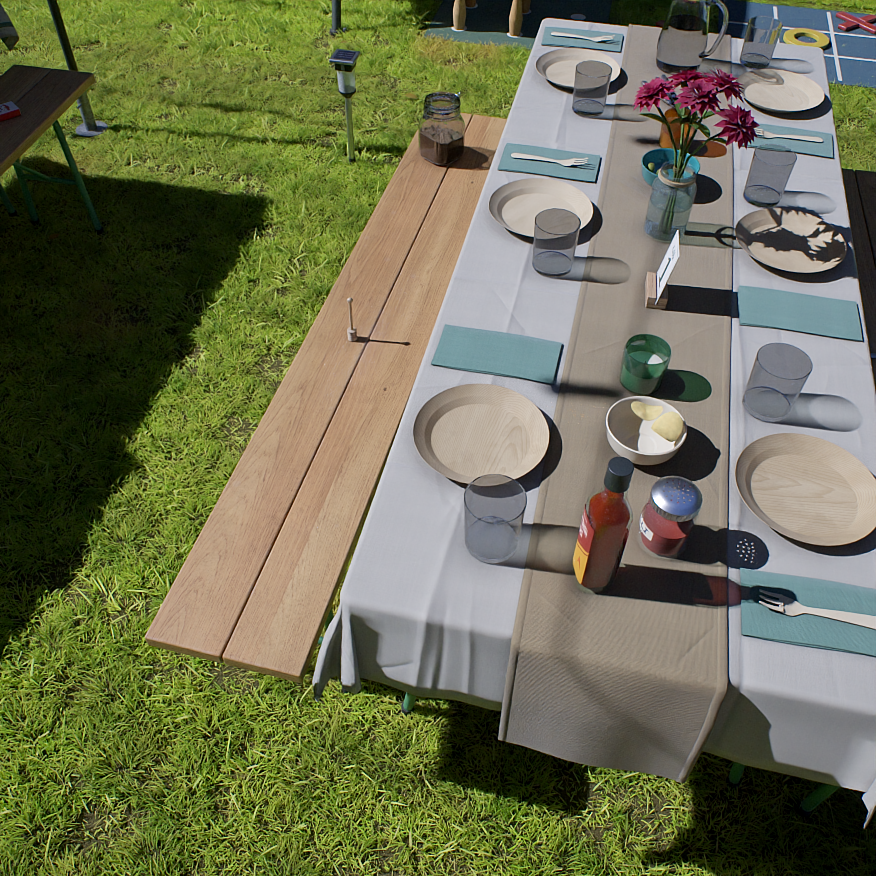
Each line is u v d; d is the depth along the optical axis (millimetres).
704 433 1297
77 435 2264
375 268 2046
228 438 2293
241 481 1611
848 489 1228
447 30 3972
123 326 2564
